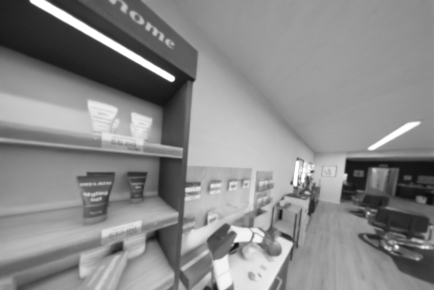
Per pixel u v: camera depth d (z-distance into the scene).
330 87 1.031
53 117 0.327
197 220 0.723
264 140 1.323
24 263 0.182
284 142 1.840
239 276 0.593
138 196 0.427
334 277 1.267
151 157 0.512
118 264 0.340
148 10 0.249
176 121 0.400
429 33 0.605
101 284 0.283
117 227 0.258
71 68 0.326
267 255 0.733
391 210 1.659
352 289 1.147
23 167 0.302
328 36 0.642
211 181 0.735
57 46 0.263
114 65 0.308
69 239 0.218
